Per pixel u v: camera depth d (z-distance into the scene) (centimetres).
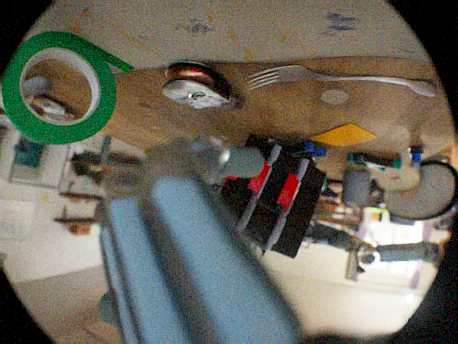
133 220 5.8
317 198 40.1
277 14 14.8
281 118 33.8
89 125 22.1
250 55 20.1
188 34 18.6
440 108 20.0
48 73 30.0
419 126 25.8
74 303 194.5
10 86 15.9
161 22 17.5
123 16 17.2
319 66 19.8
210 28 17.5
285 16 14.8
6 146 162.1
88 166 243.2
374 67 17.8
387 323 243.4
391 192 227.9
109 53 23.1
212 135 7.9
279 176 40.9
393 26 12.6
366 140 34.8
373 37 14.4
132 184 6.6
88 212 284.9
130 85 31.2
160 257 5.0
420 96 19.6
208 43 19.4
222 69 23.6
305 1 13.1
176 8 15.8
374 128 30.1
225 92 26.6
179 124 46.3
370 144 36.7
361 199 55.4
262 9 14.6
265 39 17.6
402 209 203.3
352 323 248.6
